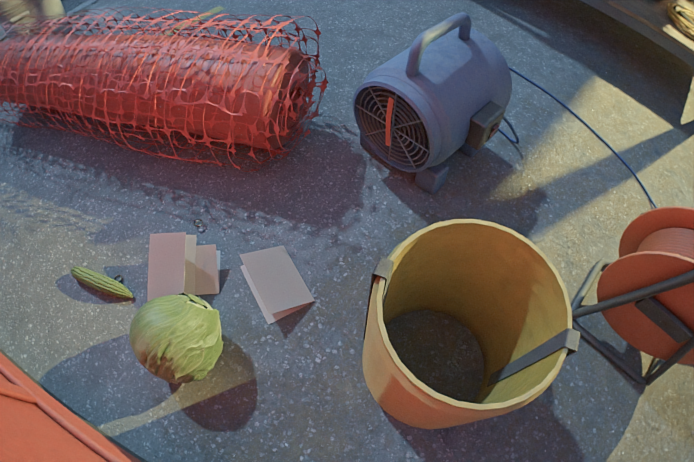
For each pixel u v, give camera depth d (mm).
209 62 819
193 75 806
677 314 534
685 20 1025
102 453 454
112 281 789
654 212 596
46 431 412
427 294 705
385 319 723
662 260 509
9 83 956
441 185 920
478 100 775
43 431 405
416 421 555
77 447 432
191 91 754
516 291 549
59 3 1276
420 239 498
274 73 788
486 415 384
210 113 824
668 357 598
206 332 641
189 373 618
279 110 839
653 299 552
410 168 866
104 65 865
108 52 794
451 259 583
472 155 975
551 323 463
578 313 710
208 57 826
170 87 762
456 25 708
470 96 758
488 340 688
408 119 766
